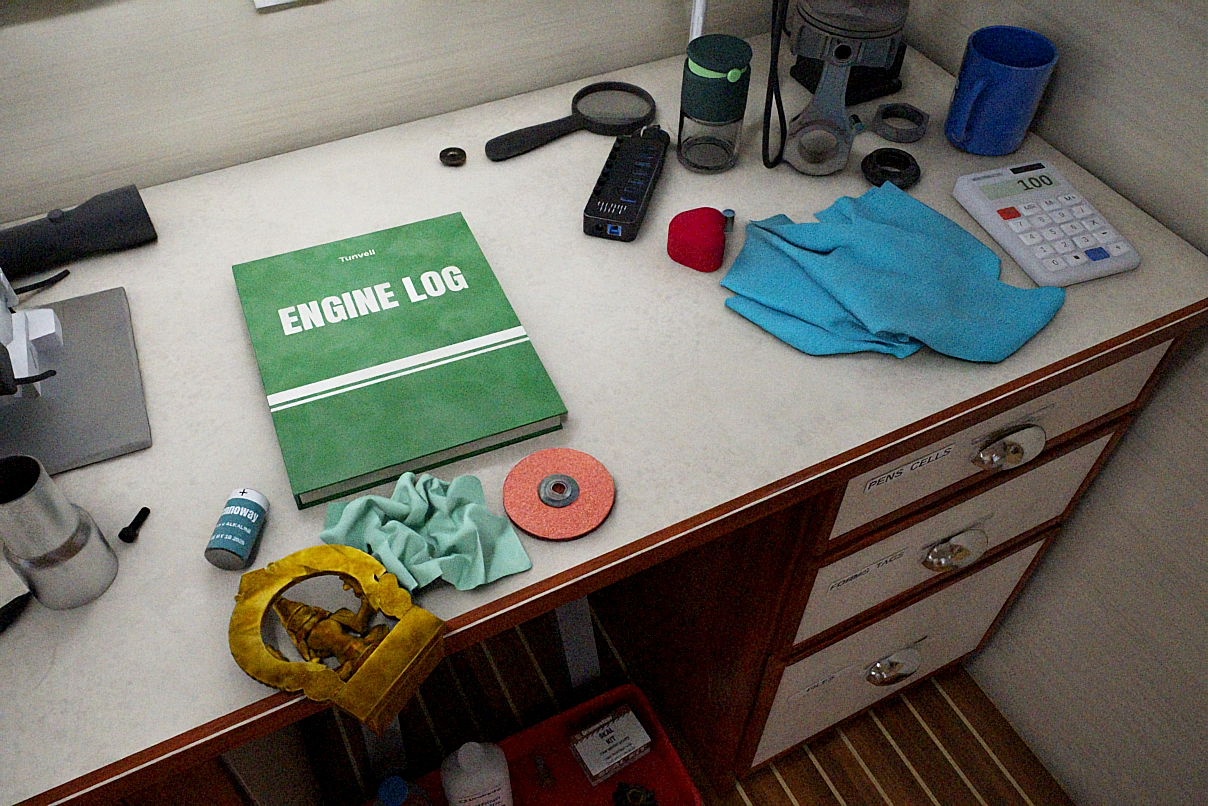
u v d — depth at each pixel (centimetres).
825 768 133.3
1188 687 106.4
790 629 92.9
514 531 65.0
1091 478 104.1
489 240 85.2
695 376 74.8
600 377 74.6
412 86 95.0
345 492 66.6
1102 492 108.0
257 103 89.0
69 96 81.1
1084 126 94.2
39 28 76.6
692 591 111.9
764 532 88.9
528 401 70.4
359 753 133.4
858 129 97.6
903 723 137.8
